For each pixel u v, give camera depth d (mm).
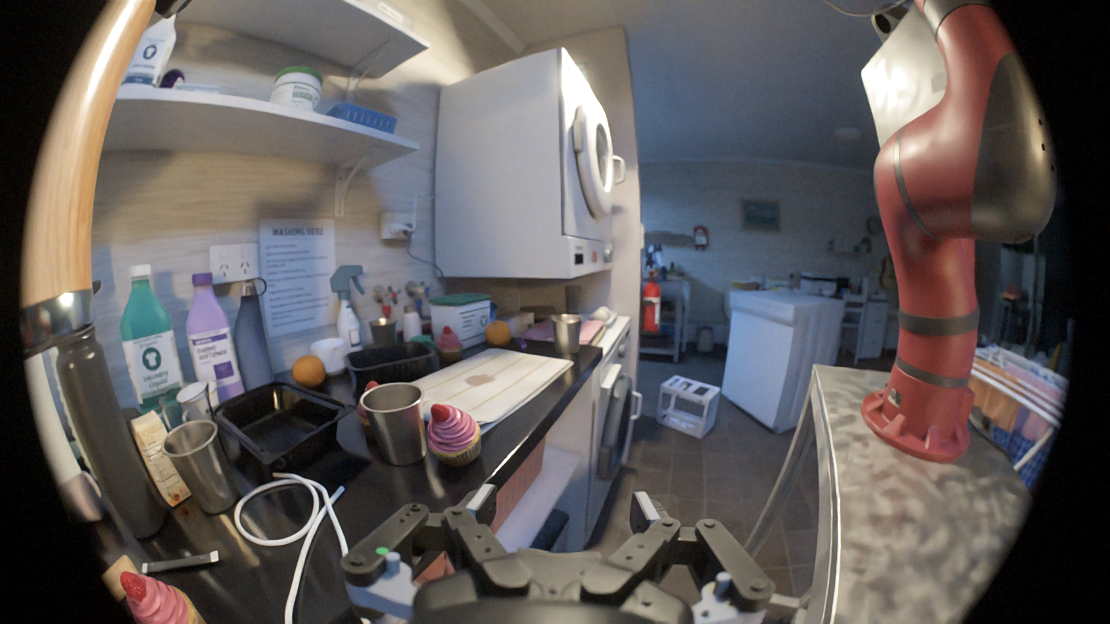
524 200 827
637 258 1316
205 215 319
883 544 71
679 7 923
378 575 57
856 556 79
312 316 591
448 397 467
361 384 489
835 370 400
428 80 856
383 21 428
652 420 1888
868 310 2111
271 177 454
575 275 847
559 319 755
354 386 487
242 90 319
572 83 795
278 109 297
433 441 296
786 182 2822
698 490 1161
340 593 111
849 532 104
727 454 1391
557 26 1183
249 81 326
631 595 57
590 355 694
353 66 565
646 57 1419
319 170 571
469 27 986
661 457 1476
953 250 117
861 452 184
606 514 1099
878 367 1910
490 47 1152
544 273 832
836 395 317
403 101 779
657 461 1445
